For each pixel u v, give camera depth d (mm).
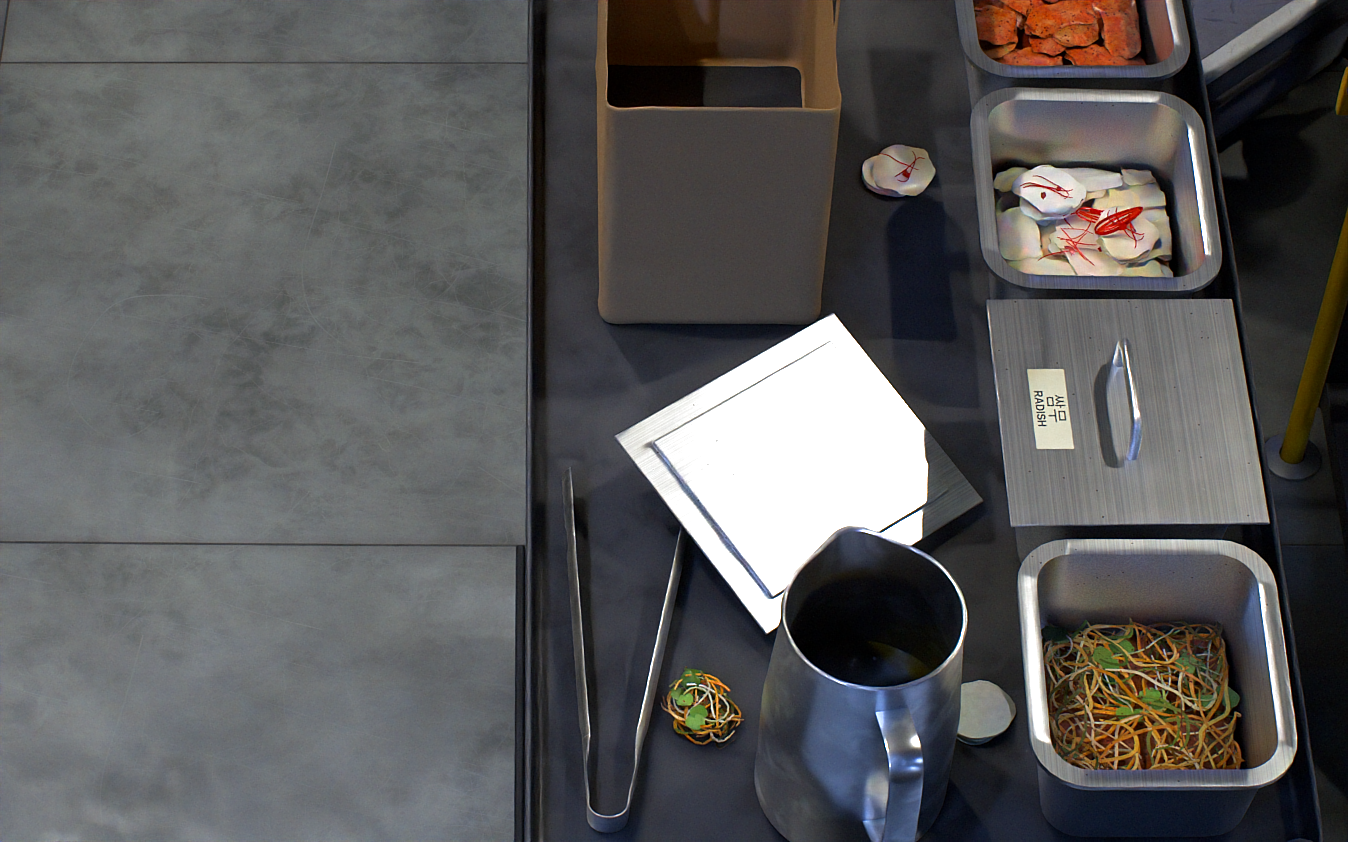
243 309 3329
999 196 2251
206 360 3289
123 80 3518
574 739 2013
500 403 3262
